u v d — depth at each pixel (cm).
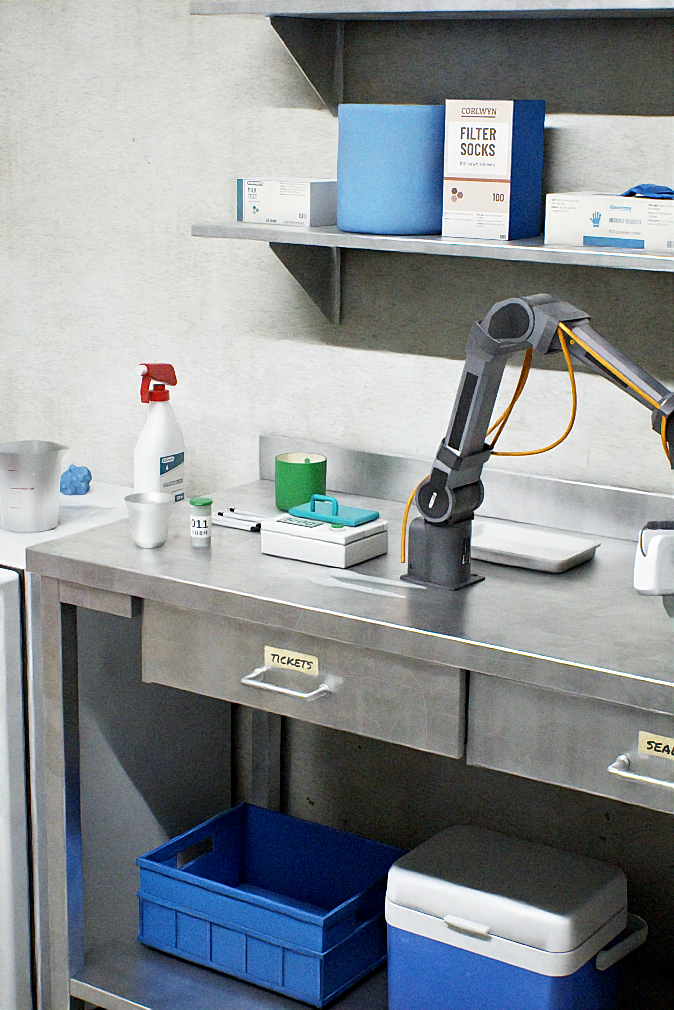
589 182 264.5
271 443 305.8
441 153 260.3
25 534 288.7
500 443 281.6
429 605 234.8
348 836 292.8
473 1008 252.8
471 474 241.9
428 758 300.9
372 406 294.2
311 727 314.2
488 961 249.4
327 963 266.0
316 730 313.7
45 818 281.3
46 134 324.0
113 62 312.0
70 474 316.5
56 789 269.5
